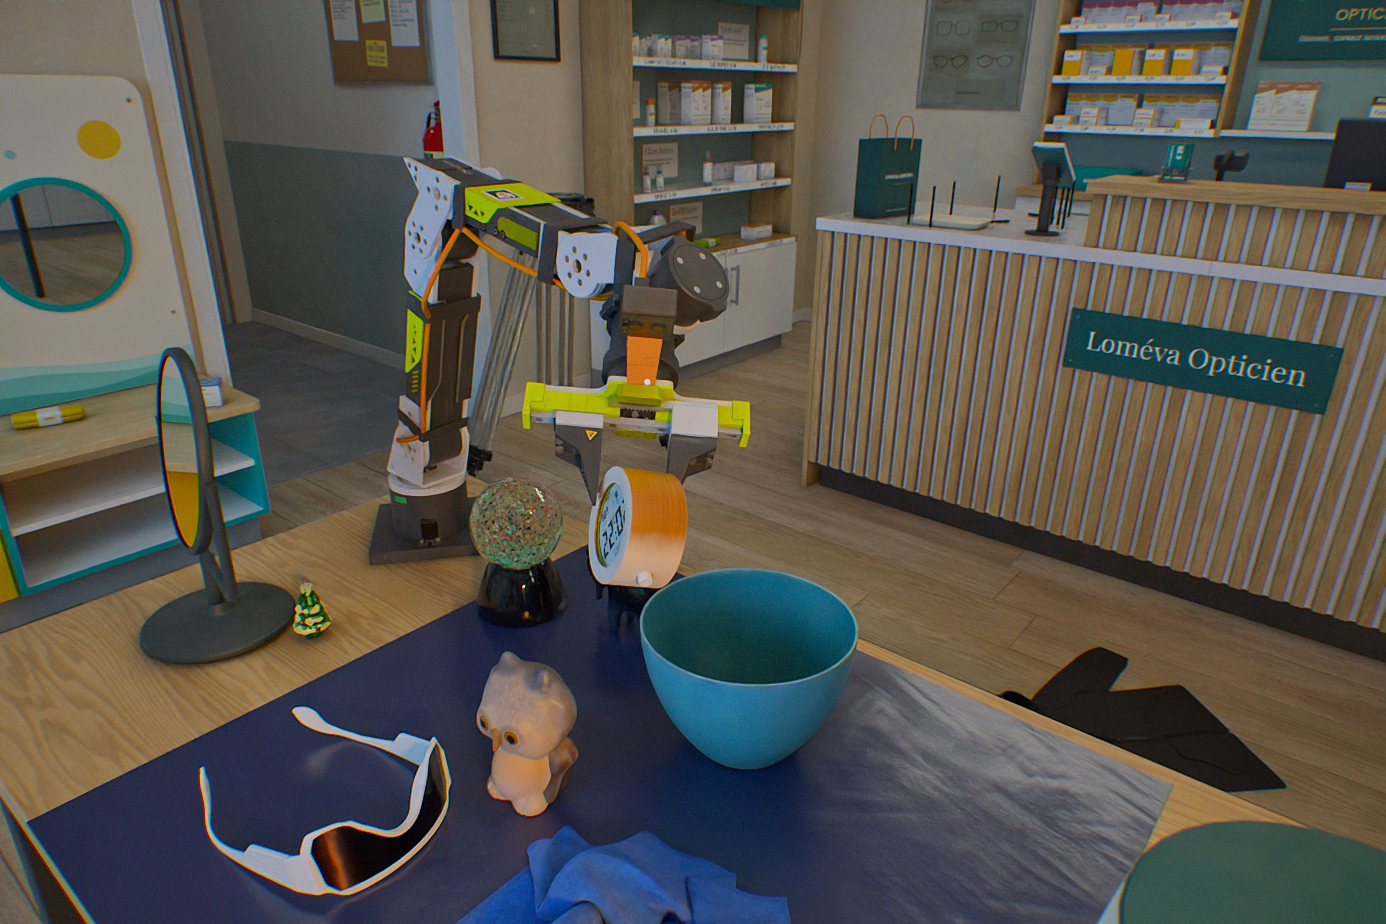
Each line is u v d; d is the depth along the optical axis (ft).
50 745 2.550
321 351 15.273
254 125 15.142
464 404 3.497
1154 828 2.310
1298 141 11.907
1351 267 6.470
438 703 2.740
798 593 2.696
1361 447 6.803
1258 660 7.223
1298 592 7.298
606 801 2.371
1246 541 7.438
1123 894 0.795
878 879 2.147
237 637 2.977
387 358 14.486
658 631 2.611
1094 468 8.142
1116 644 7.409
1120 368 7.664
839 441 9.759
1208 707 6.659
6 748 2.537
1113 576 8.437
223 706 2.719
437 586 3.386
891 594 8.105
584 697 2.775
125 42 7.889
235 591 2.727
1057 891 2.121
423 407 3.306
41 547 7.930
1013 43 13.847
